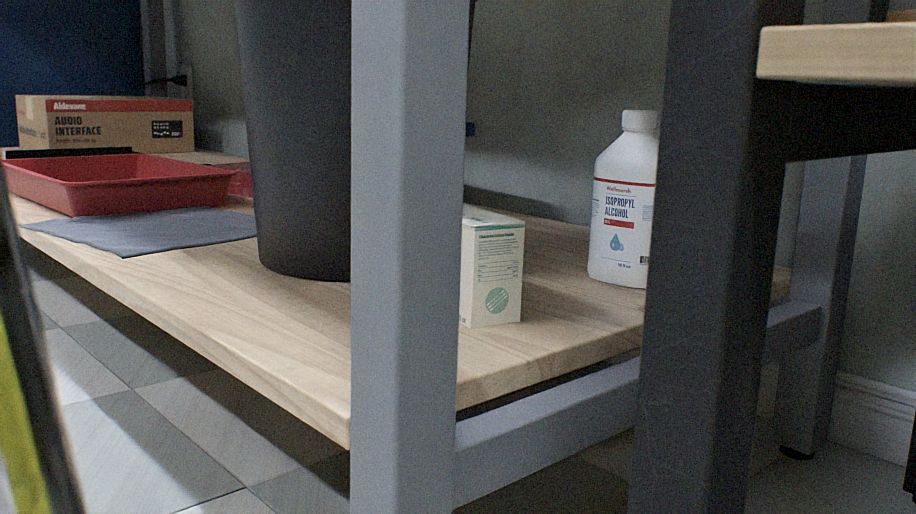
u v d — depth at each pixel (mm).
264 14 689
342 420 452
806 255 800
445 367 429
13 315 168
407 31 371
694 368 369
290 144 709
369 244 411
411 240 396
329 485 757
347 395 478
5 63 1916
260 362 528
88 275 788
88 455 800
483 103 1254
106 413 899
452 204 411
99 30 2047
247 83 735
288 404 499
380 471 428
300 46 680
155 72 2051
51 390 179
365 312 421
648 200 727
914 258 806
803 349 814
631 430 899
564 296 715
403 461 420
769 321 733
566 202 1148
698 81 350
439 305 417
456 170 409
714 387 363
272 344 563
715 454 371
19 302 169
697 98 352
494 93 1233
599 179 755
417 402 419
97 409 908
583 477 788
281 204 732
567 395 544
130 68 2117
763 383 939
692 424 373
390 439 417
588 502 741
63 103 1665
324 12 667
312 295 692
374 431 428
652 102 1019
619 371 593
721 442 373
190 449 819
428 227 402
